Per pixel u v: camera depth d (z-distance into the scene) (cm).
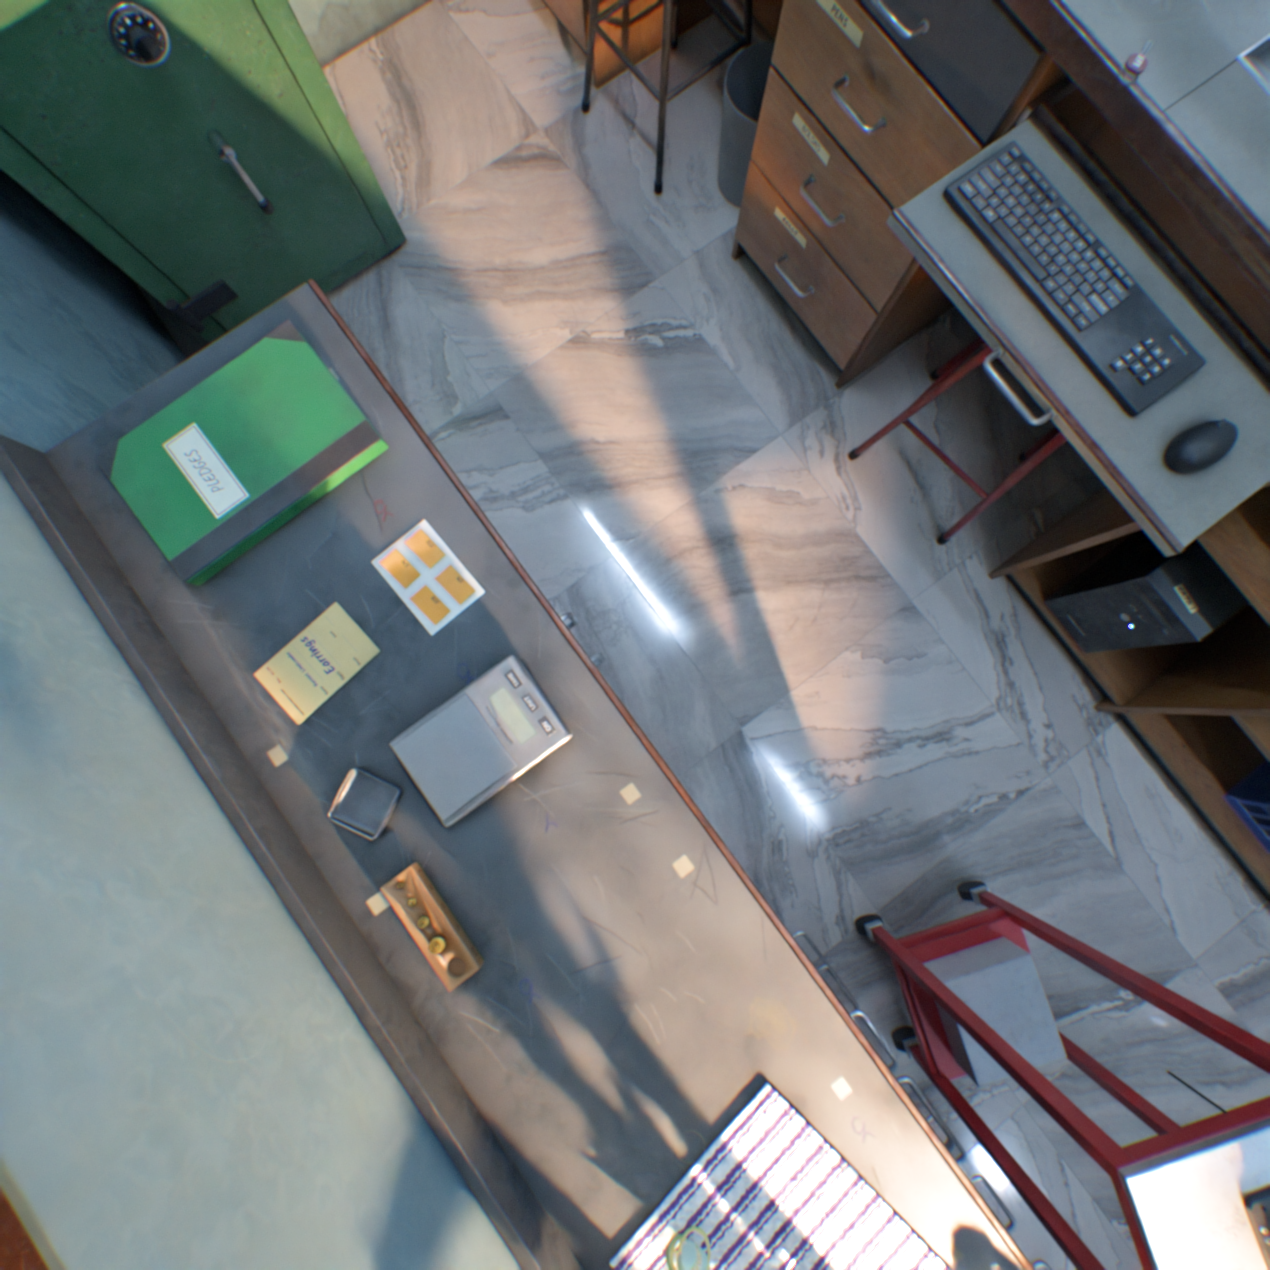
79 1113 41.8
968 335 183.1
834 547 175.8
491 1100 75.8
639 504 176.6
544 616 82.3
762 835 167.1
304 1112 56.7
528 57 191.6
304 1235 49.7
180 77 117.8
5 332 99.2
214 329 167.0
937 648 173.0
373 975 74.4
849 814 167.9
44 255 134.7
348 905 78.1
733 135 164.4
